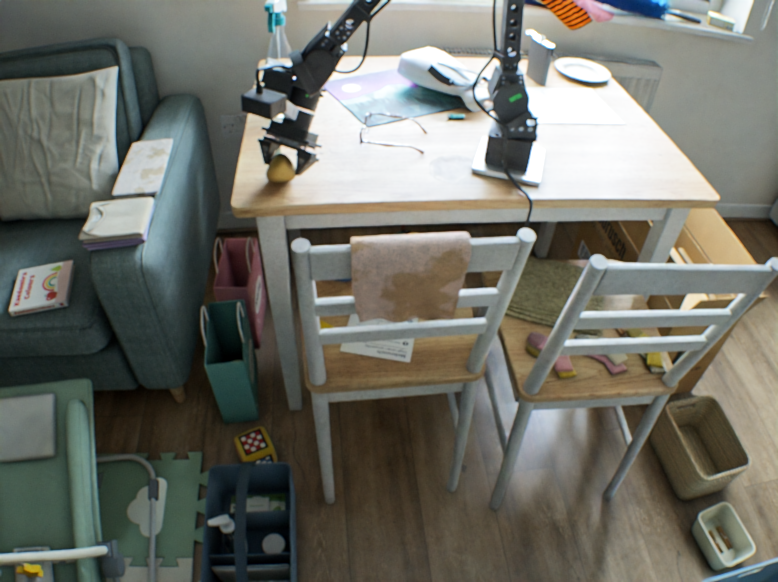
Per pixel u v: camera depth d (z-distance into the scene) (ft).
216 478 4.313
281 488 4.562
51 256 4.407
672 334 4.717
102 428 4.916
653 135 4.326
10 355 4.060
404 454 4.922
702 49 5.829
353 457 4.879
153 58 5.342
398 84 4.670
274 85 3.222
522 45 5.708
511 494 4.673
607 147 4.107
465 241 2.593
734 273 2.613
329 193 3.483
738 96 6.314
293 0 5.127
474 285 6.499
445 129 4.142
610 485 4.526
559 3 5.216
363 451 4.926
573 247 6.659
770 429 5.158
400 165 3.748
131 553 4.081
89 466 3.541
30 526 3.375
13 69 4.366
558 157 3.942
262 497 4.491
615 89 4.950
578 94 4.770
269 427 5.052
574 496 4.664
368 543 4.326
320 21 5.318
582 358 3.851
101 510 4.313
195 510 4.399
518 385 3.673
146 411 5.087
